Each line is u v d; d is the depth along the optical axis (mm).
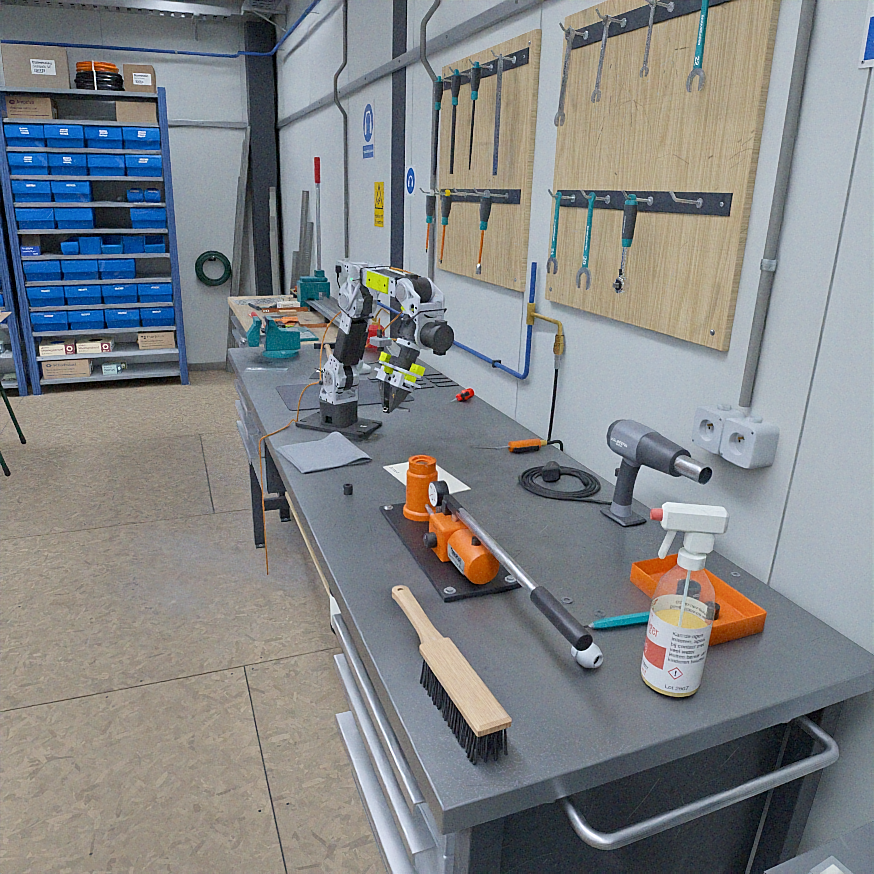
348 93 3459
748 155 1156
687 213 1303
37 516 3244
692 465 1203
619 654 983
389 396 1602
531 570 1202
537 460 1706
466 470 1631
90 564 2848
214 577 2790
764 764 1069
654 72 1350
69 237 5263
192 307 5766
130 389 5346
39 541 3015
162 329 5313
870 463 1020
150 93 4775
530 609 1087
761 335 1180
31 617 2477
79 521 3212
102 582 2721
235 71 5317
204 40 5169
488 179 2077
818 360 1090
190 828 1671
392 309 3068
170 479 3715
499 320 2140
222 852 1612
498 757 794
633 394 1550
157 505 3405
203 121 5330
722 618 1067
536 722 850
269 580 2783
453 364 2522
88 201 4870
